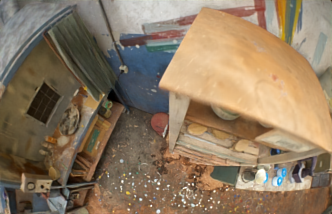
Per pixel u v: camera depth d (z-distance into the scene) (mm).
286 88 173
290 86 176
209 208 1289
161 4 460
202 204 1336
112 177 1562
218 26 281
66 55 595
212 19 308
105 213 1237
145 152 1763
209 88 171
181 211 1303
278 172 725
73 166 1181
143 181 1549
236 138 641
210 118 417
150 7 491
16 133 479
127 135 1895
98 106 1237
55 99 1004
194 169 1616
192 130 637
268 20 294
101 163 1662
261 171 654
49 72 824
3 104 301
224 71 188
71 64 647
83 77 871
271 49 245
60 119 1057
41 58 659
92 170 1410
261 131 379
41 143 791
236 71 189
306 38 201
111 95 2033
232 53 215
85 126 1099
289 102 156
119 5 505
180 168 1635
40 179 452
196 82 177
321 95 164
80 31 568
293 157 278
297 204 769
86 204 1238
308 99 158
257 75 186
